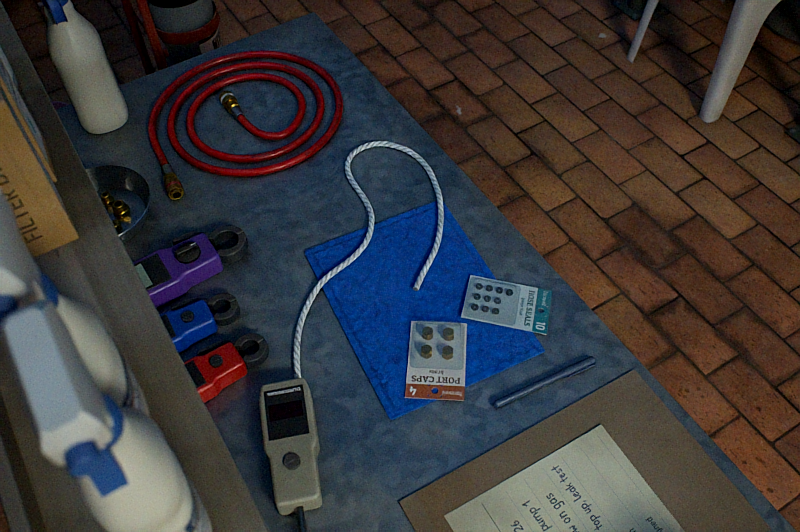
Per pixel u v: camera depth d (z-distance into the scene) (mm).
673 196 2274
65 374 354
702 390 1893
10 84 710
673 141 2411
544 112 2507
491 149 2412
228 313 997
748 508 846
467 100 2552
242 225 1117
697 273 2105
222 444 589
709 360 1943
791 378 1905
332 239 1096
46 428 338
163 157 1186
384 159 1188
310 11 2877
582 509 850
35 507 552
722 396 1884
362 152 1199
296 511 843
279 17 2859
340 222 1115
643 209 2250
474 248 1073
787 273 2096
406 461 894
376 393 945
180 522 477
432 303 1020
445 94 2573
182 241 1060
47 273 693
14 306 397
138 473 434
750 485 864
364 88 1289
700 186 2295
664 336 1991
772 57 2641
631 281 2096
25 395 353
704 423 1840
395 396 940
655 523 839
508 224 1103
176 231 1114
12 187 643
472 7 2861
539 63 2656
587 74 2614
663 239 2179
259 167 1170
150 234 1112
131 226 1117
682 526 836
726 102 2511
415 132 1222
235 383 962
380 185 1156
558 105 2525
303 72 1319
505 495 863
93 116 1210
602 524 840
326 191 1152
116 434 415
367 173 1171
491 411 929
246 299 1038
